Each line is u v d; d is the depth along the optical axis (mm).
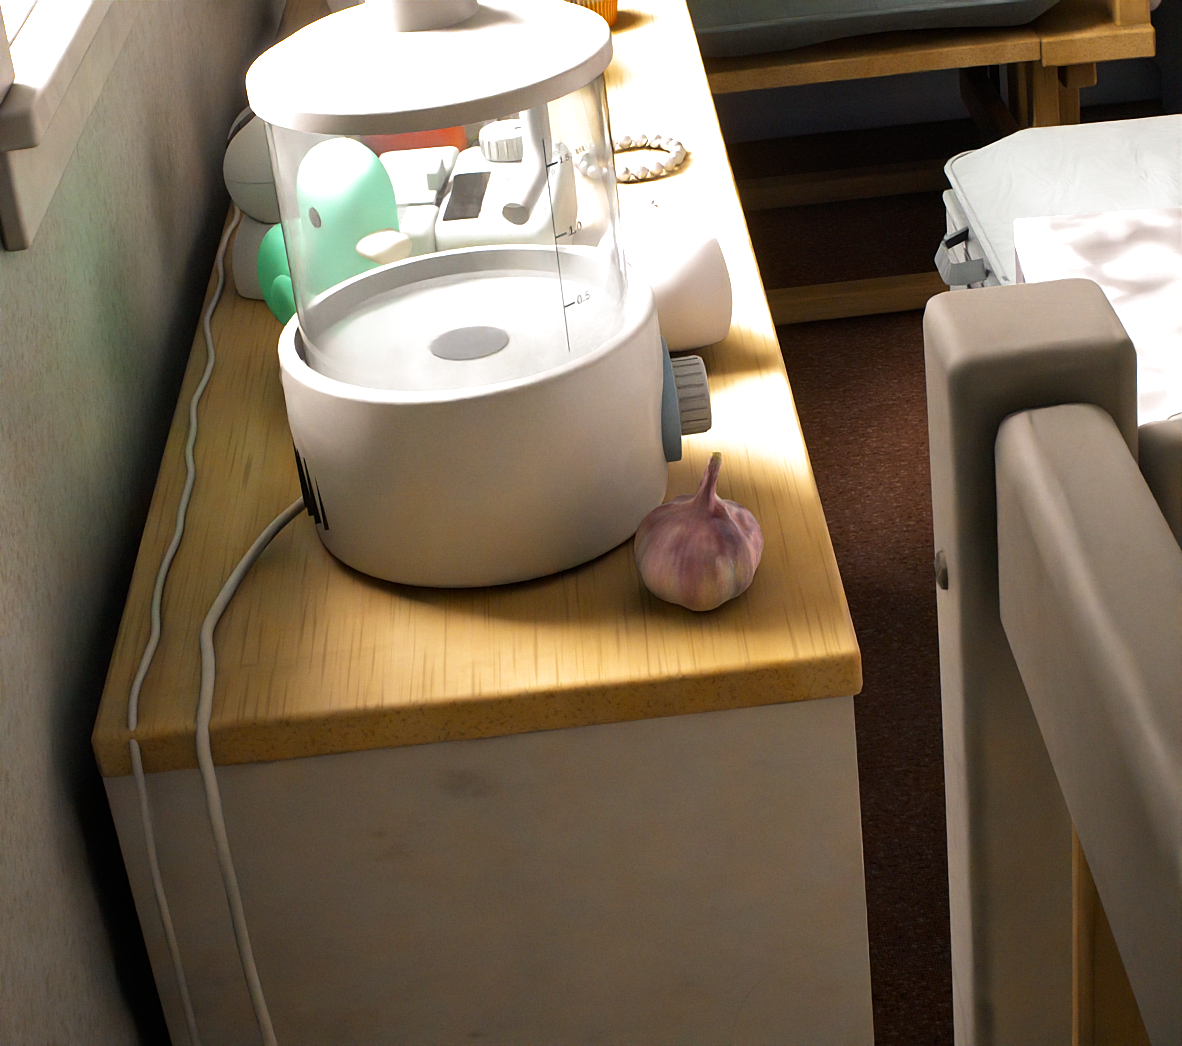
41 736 993
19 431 1016
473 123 970
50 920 970
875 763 2079
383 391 1029
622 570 1074
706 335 1242
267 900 1047
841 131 3471
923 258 3037
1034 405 542
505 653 1023
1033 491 506
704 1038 1092
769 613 1028
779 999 1083
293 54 1016
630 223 1236
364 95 973
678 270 1219
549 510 1049
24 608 991
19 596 985
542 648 1023
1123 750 427
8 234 1017
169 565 1122
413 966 1067
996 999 621
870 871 1945
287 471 1198
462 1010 1079
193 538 1146
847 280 3001
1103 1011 517
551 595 1061
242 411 1266
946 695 611
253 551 1110
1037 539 496
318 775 1018
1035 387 540
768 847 1043
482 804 1027
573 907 1054
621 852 1042
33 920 943
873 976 1829
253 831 1030
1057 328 546
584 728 1011
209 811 998
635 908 1056
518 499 1041
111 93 1294
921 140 3414
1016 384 539
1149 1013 424
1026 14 2631
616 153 1550
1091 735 455
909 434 2615
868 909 1902
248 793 1021
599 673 1000
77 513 1108
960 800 605
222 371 1315
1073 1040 535
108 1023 1045
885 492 2506
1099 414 530
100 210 1234
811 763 1024
